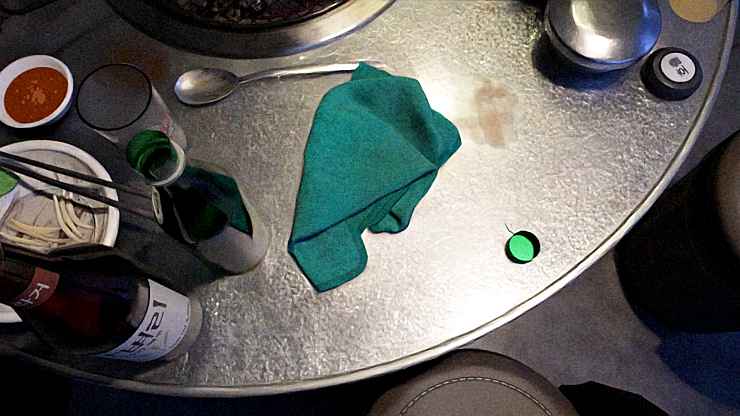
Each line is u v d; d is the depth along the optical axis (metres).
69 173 0.500
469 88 0.577
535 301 0.502
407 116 0.550
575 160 0.550
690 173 1.023
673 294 1.042
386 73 0.570
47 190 0.537
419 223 0.532
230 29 0.605
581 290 1.207
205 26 0.606
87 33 0.604
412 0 0.613
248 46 0.588
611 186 0.541
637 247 1.136
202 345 0.498
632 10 0.531
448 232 0.529
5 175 0.517
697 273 0.924
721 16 0.601
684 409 1.129
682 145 0.552
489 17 0.604
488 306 0.506
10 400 0.951
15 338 0.503
